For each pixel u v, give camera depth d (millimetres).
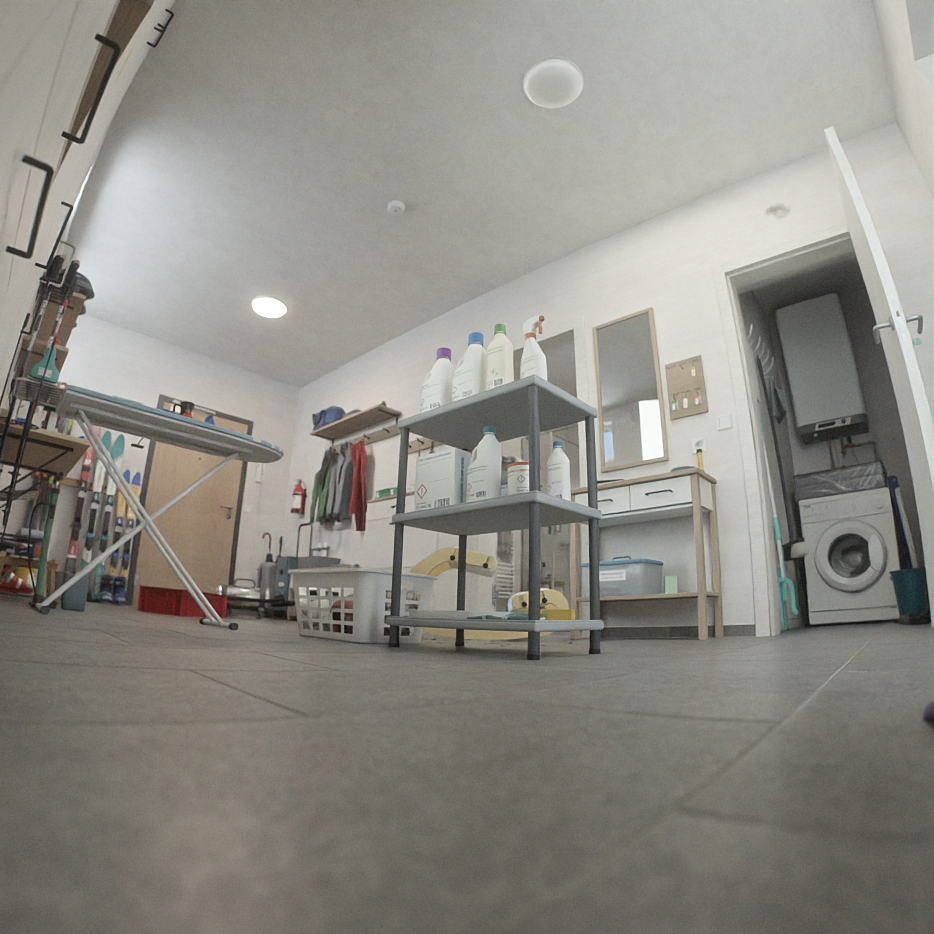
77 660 669
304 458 5638
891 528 2867
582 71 2258
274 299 4252
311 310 4473
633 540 2895
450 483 1781
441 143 2749
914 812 203
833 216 2427
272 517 5557
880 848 175
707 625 2266
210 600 3431
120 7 959
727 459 2623
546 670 1076
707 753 369
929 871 148
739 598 2422
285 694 623
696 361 2840
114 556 4123
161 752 315
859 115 2247
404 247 3666
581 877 185
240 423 5443
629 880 179
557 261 3754
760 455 2551
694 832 222
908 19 1356
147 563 4483
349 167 2917
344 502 4753
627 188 3019
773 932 131
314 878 176
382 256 3765
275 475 5671
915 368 1457
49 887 133
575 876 188
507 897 170
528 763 365
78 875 145
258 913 146
